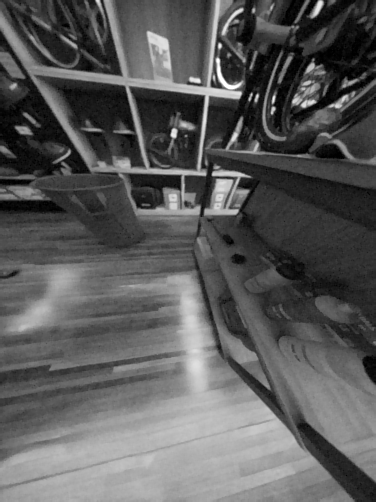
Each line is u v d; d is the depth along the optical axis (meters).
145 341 0.715
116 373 0.610
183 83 1.045
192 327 0.782
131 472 0.429
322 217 0.399
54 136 1.204
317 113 0.206
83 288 0.950
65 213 1.883
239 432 0.500
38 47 0.757
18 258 1.149
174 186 1.868
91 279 1.015
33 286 0.942
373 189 0.110
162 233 1.591
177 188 1.766
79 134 1.162
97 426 0.495
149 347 0.694
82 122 1.020
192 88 0.899
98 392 0.562
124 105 1.119
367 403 0.245
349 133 0.128
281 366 0.281
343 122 0.253
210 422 0.515
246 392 0.583
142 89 0.906
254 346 0.334
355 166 0.119
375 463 0.463
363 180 0.115
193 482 0.421
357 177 0.118
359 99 0.227
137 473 0.428
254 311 0.374
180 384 0.593
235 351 0.592
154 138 1.191
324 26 0.209
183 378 0.608
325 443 0.189
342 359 0.189
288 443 0.486
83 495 0.398
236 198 1.837
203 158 1.358
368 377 0.163
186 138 1.281
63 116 0.997
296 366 0.282
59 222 1.674
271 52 0.306
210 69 0.837
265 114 0.361
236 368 0.464
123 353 0.669
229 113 1.234
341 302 0.224
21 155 1.306
